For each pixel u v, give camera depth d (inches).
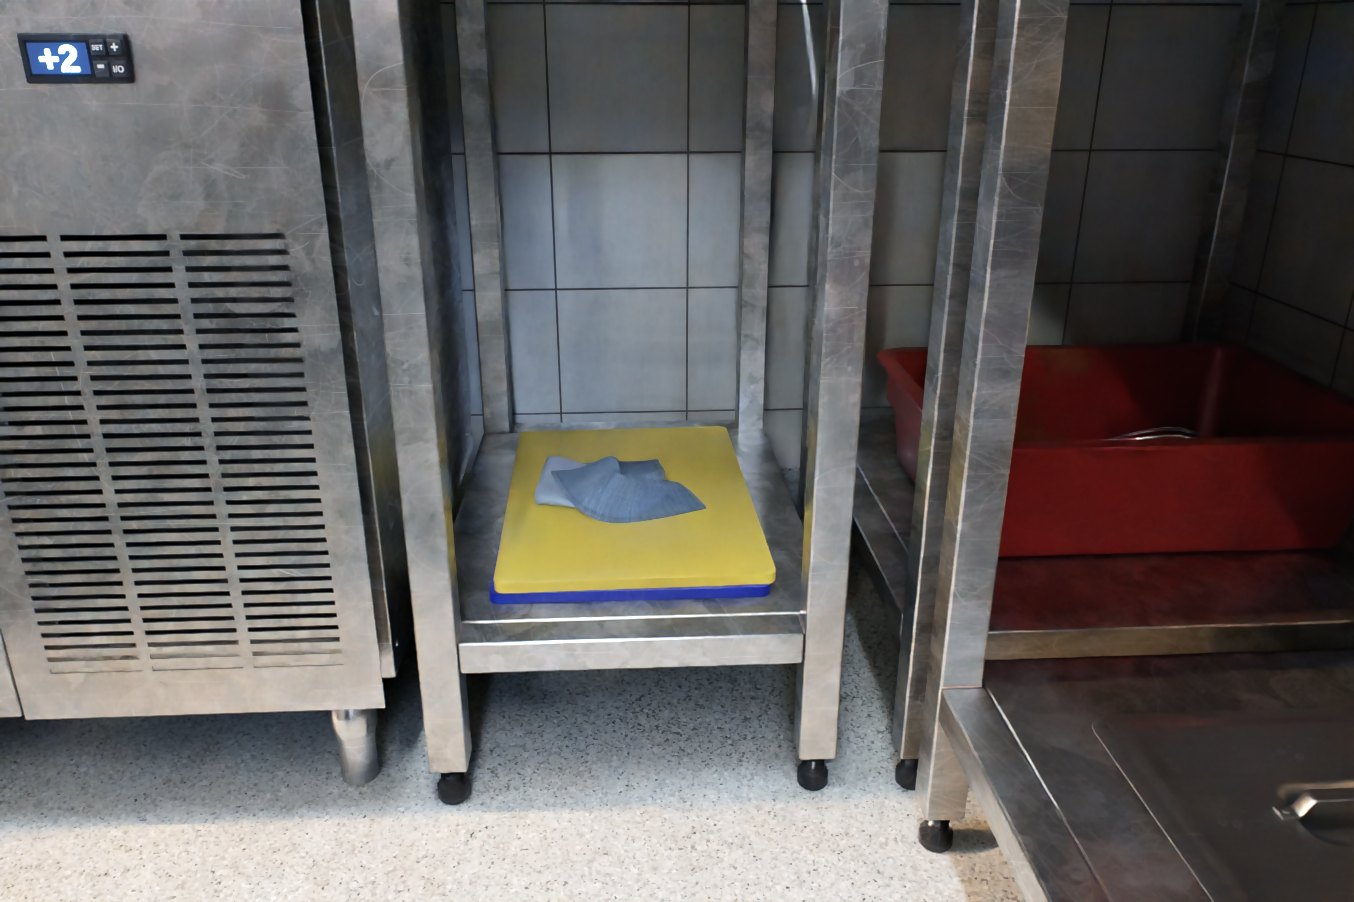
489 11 55.91
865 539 48.32
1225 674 37.99
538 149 58.67
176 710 38.88
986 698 36.61
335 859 40.05
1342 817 30.95
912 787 43.56
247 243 32.75
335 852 40.39
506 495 52.90
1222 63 59.03
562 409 64.44
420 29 49.29
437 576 38.75
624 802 43.04
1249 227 61.42
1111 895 28.18
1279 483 45.35
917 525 39.65
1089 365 57.09
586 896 38.32
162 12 30.20
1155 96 59.49
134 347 46.17
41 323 33.31
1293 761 32.87
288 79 31.06
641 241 60.90
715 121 58.65
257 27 30.49
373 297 38.61
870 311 63.23
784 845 40.75
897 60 57.99
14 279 32.76
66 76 30.46
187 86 30.97
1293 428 51.53
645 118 58.38
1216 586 44.11
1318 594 43.48
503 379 60.24
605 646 40.27
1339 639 41.78
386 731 47.46
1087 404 57.68
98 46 30.11
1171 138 60.42
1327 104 54.52
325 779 44.38
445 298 54.99
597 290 61.82
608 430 58.81
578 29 56.49
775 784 44.09
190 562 36.68
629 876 39.24
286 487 53.84
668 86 57.82
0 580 36.53
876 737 47.06
